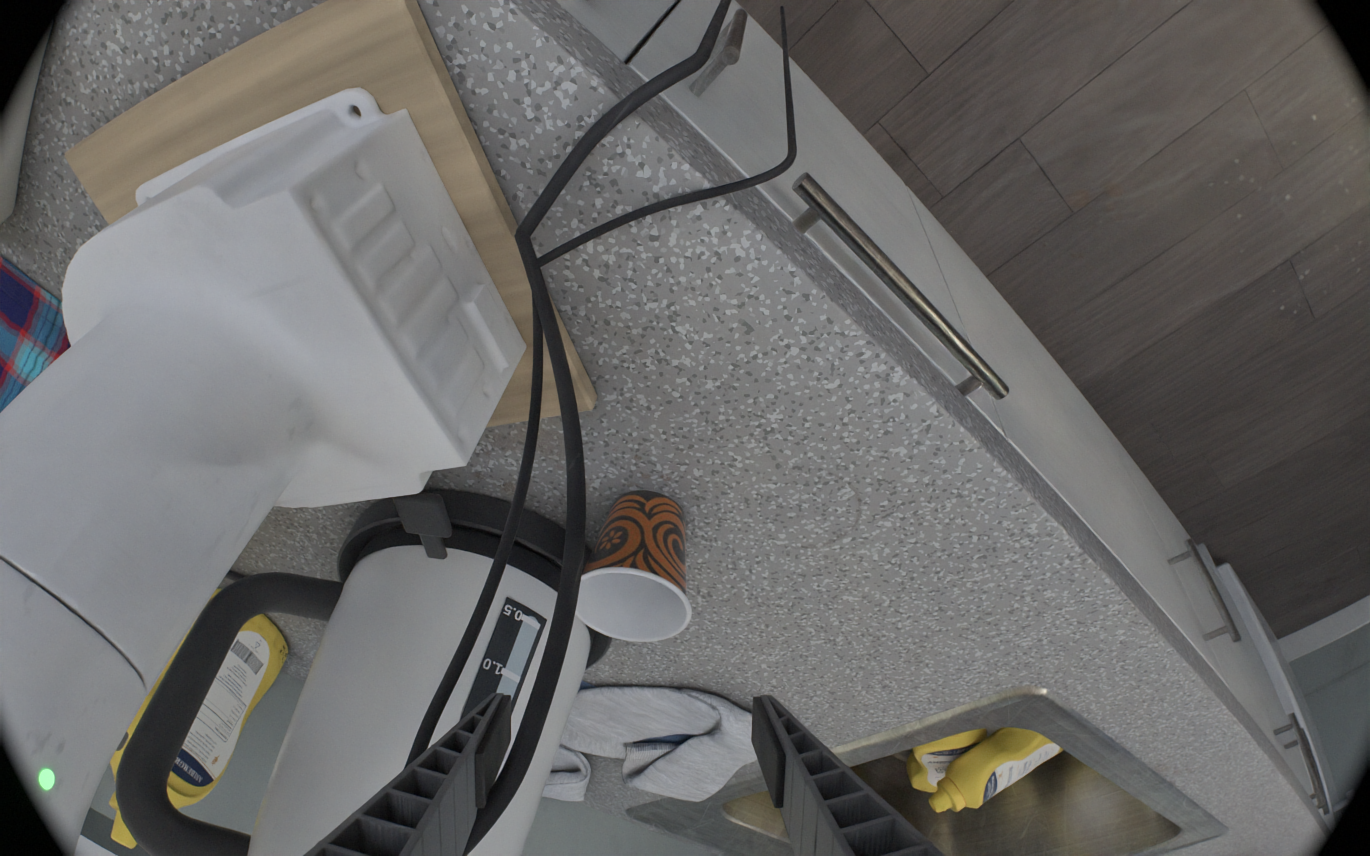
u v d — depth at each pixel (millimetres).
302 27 204
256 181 179
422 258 218
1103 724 484
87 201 267
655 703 502
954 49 965
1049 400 832
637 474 347
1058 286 1207
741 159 432
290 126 208
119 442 152
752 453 329
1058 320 1254
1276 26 851
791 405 306
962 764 747
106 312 192
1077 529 370
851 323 274
